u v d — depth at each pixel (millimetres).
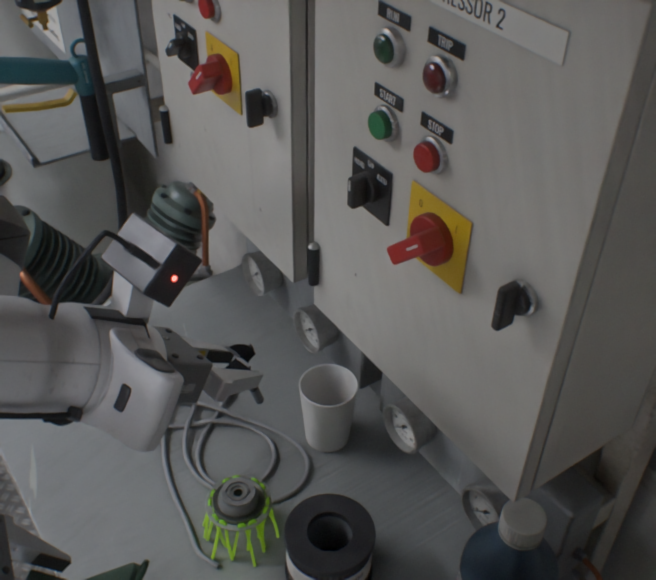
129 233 633
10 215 629
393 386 992
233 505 901
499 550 745
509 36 483
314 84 746
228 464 1043
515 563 737
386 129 611
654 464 948
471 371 650
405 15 556
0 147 1736
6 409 555
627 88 428
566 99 465
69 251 1549
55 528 968
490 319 603
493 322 557
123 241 593
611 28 422
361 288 755
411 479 1029
